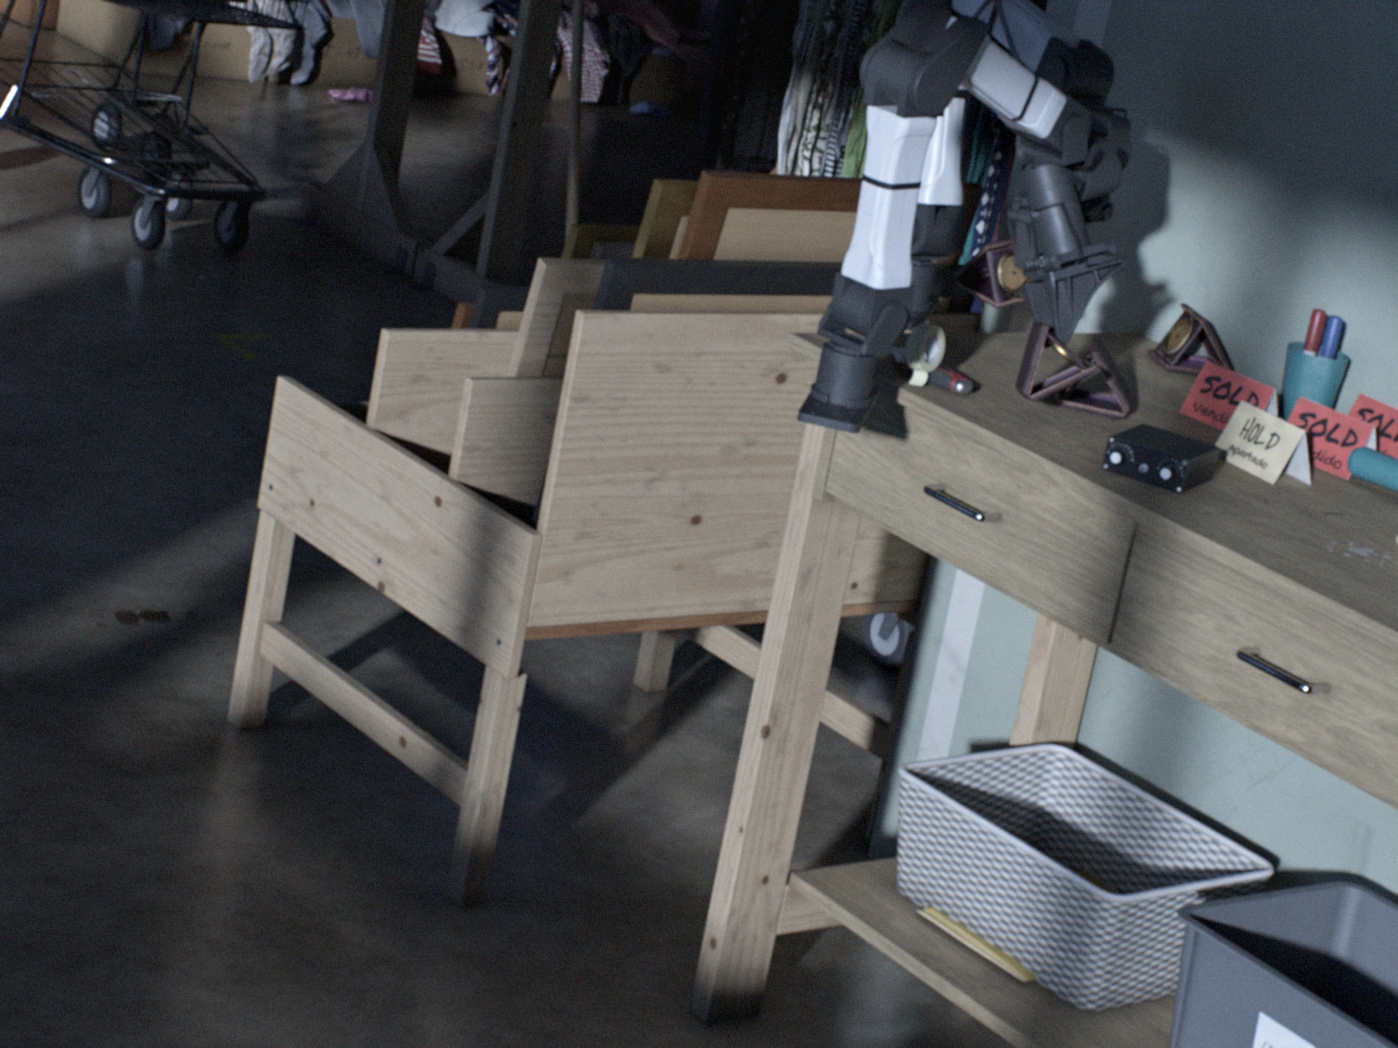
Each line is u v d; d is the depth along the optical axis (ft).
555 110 33.036
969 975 12.784
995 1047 13.735
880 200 11.514
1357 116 13.044
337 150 28.988
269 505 15.264
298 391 15.043
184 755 15.086
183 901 13.600
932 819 13.180
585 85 33.358
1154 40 13.914
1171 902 12.667
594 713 16.612
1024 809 13.904
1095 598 11.584
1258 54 13.452
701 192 13.664
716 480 14.131
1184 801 13.850
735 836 13.233
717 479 14.132
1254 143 13.475
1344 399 13.118
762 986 13.549
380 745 15.648
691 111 34.558
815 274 14.145
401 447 14.452
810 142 26.536
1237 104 13.546
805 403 11.598
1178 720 13.868
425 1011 13.043
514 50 23.742
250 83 31.215
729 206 13.753
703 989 13.415
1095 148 12.055
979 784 13.684
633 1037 13.168
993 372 12.778
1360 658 10.634
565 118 32.713
